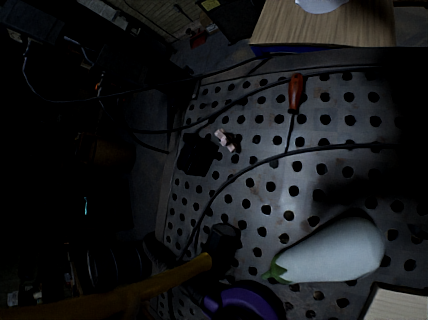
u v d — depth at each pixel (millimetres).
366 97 192
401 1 580
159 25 2109
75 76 3344
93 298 94
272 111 285
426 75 132
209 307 209
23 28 109
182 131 422
